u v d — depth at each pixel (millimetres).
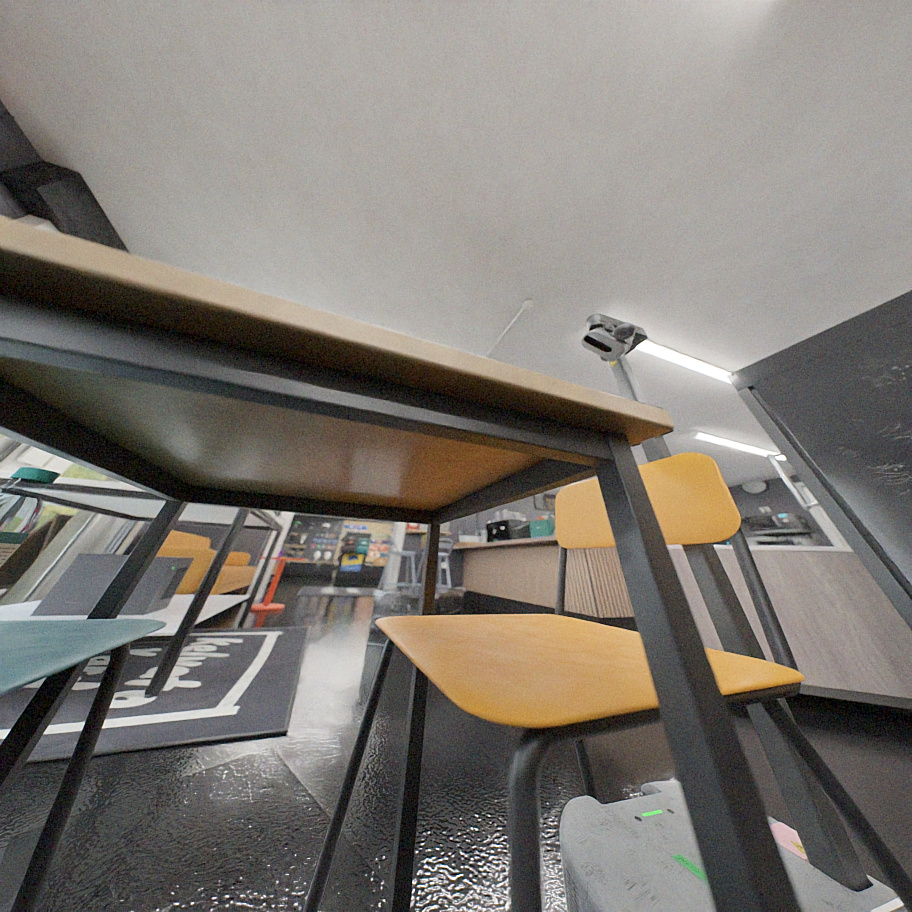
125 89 922
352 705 938
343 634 1848
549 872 446
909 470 952
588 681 235
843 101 883
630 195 1125
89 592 1235
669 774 679
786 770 375
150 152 1065
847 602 1158
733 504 428
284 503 577
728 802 133
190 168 1104
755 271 1381
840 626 1129
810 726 936
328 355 180
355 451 335
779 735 387
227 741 727
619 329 686
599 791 617
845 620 1133
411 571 3895
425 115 948
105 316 154
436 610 1728
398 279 1498
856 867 326
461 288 1531
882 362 1065
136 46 843
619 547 217
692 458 509
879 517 980
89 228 1218
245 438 312
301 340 169
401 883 379
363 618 2405
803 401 1231
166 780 594
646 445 683
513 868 152
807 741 276
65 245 136
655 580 188
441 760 692
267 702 920
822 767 266
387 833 499
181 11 785
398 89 898
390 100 920
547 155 1027
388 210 1207
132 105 955
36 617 1129
